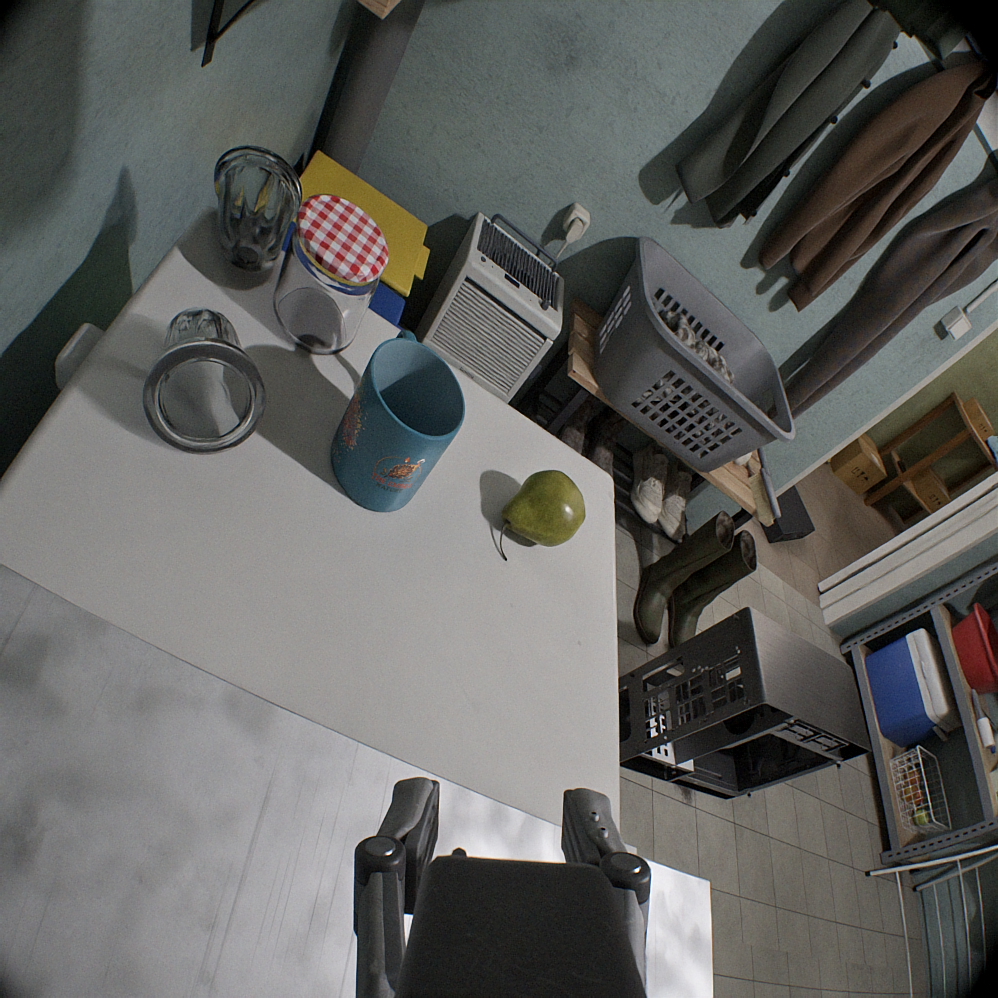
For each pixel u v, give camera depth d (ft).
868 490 13.683
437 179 5.242
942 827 7.077
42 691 0.985
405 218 4.860
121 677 1.076
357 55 4.264
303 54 3.333
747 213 4.705
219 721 1.147
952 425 12.309
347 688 1.362
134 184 1.928
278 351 1.688
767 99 4.110
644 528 7.327
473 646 1.617
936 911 7.006
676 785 5.689
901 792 7.535
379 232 1.657
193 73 1.985
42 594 1.052
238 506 1.408
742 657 4.435
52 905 0.853
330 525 1.531
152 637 1.168
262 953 1.005
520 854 1.386
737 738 4.740
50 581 1.096
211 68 2.124
